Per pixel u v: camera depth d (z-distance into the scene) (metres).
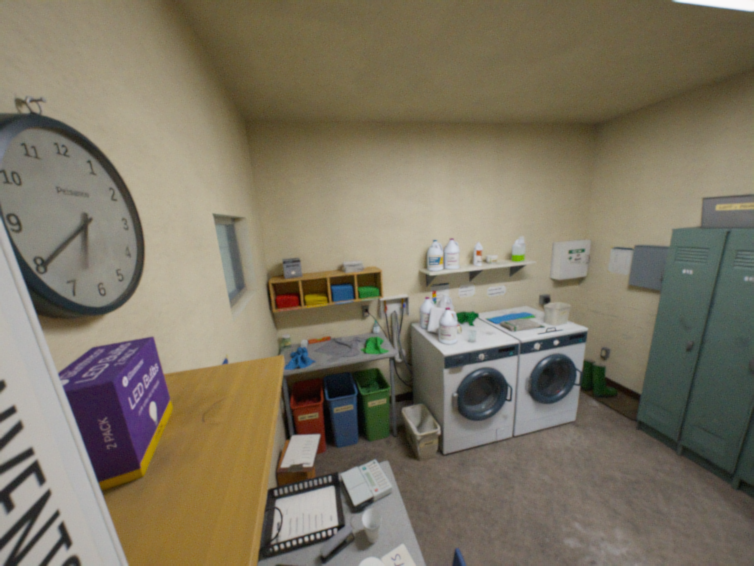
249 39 1.272
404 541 1.126
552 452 2.356
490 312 2.969
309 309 2.682
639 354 2.823
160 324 0.675
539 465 2.245
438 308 2.553
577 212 3.132
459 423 2.335
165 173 0.791
